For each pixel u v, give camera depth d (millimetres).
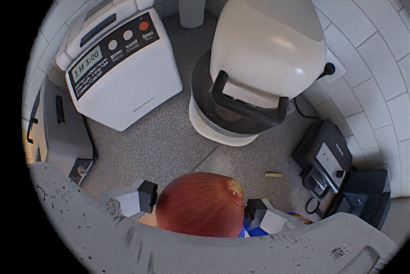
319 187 385
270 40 87
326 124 369
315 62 92
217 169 369
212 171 364
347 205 367
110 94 188
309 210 382
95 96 156
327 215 364
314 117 490
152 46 194
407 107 146
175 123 378
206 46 478
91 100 152
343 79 329
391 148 249
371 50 193
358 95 310
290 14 94
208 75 326
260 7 86
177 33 470
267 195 375
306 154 339
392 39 113
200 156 369
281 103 130
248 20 83
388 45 135
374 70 217
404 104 156
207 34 498
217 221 61
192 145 373
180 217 58
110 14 117
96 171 258
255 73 112
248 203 88
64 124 149
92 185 234
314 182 377
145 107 315
